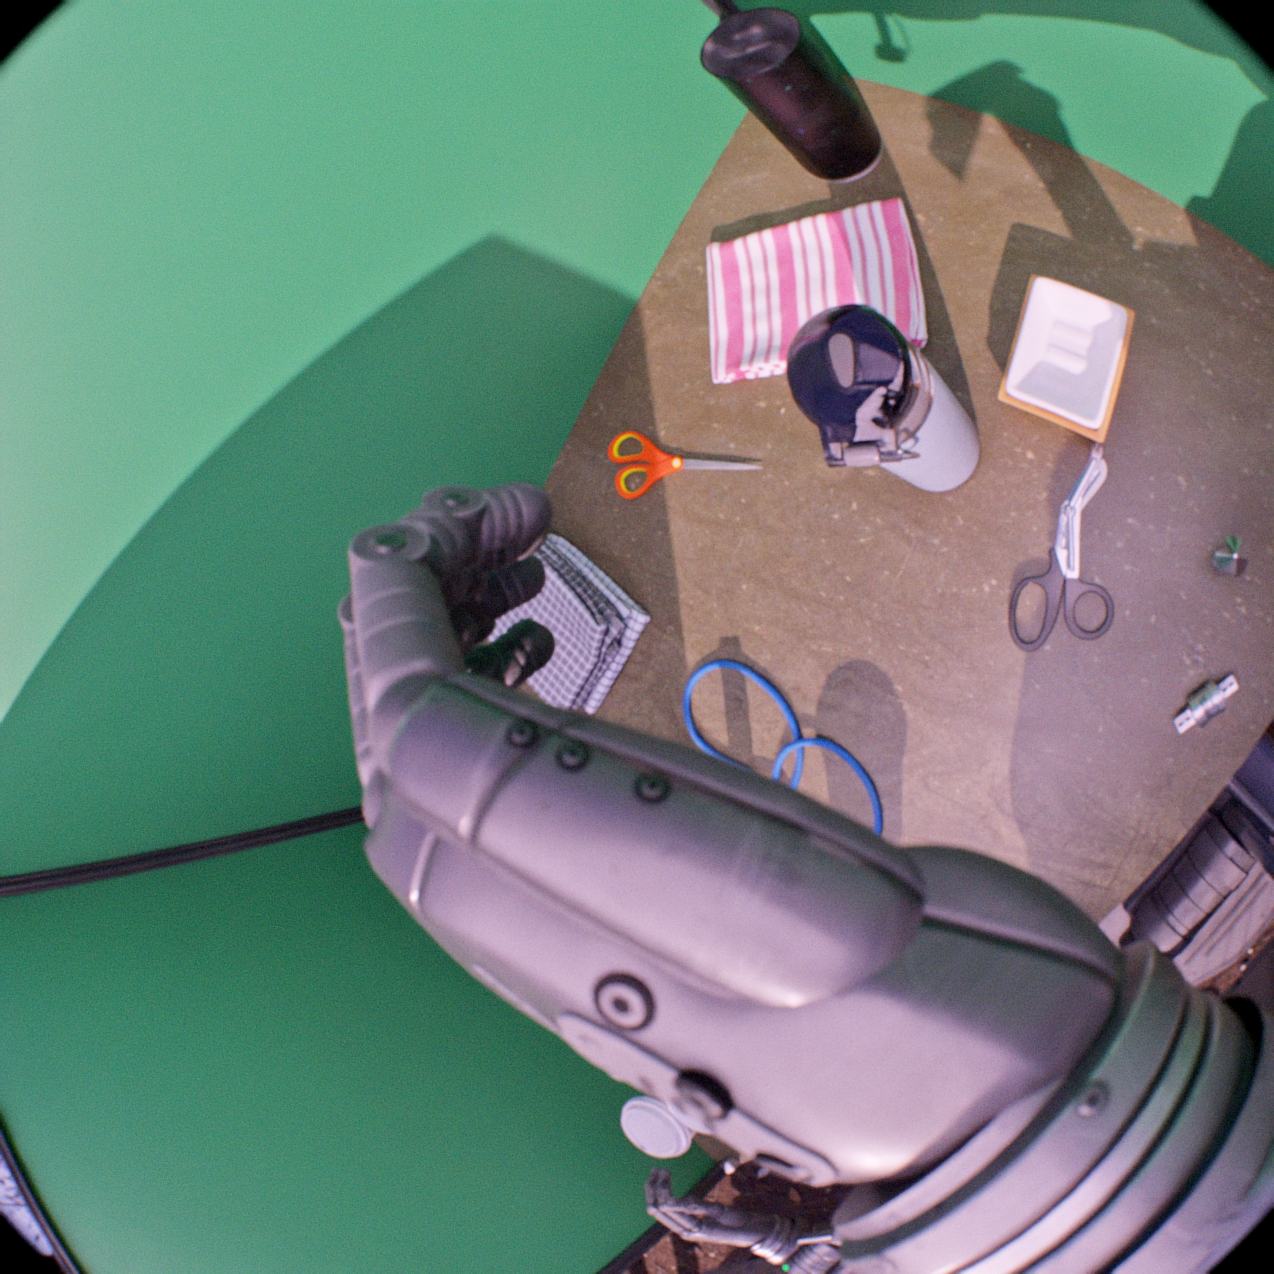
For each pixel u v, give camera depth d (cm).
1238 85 12.8
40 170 20.6
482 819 6.7
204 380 44.0
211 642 60.8
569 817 6.4
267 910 75.7
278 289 43.6
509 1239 51.8
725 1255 162.5
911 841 56.5
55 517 39.6
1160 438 39.8
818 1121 5.3
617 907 6.2
